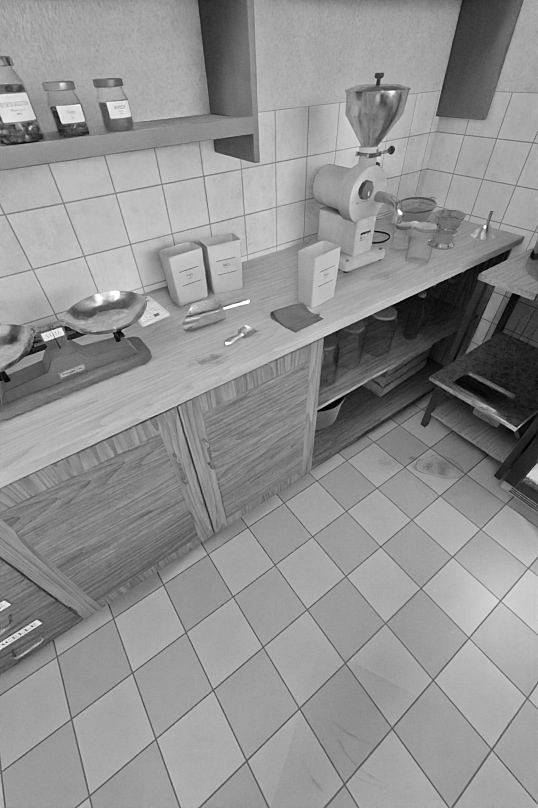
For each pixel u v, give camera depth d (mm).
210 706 1131
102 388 914
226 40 908
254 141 987
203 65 1020
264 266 1416
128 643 1261
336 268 1143
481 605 1311
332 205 1324
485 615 1288
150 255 1228
